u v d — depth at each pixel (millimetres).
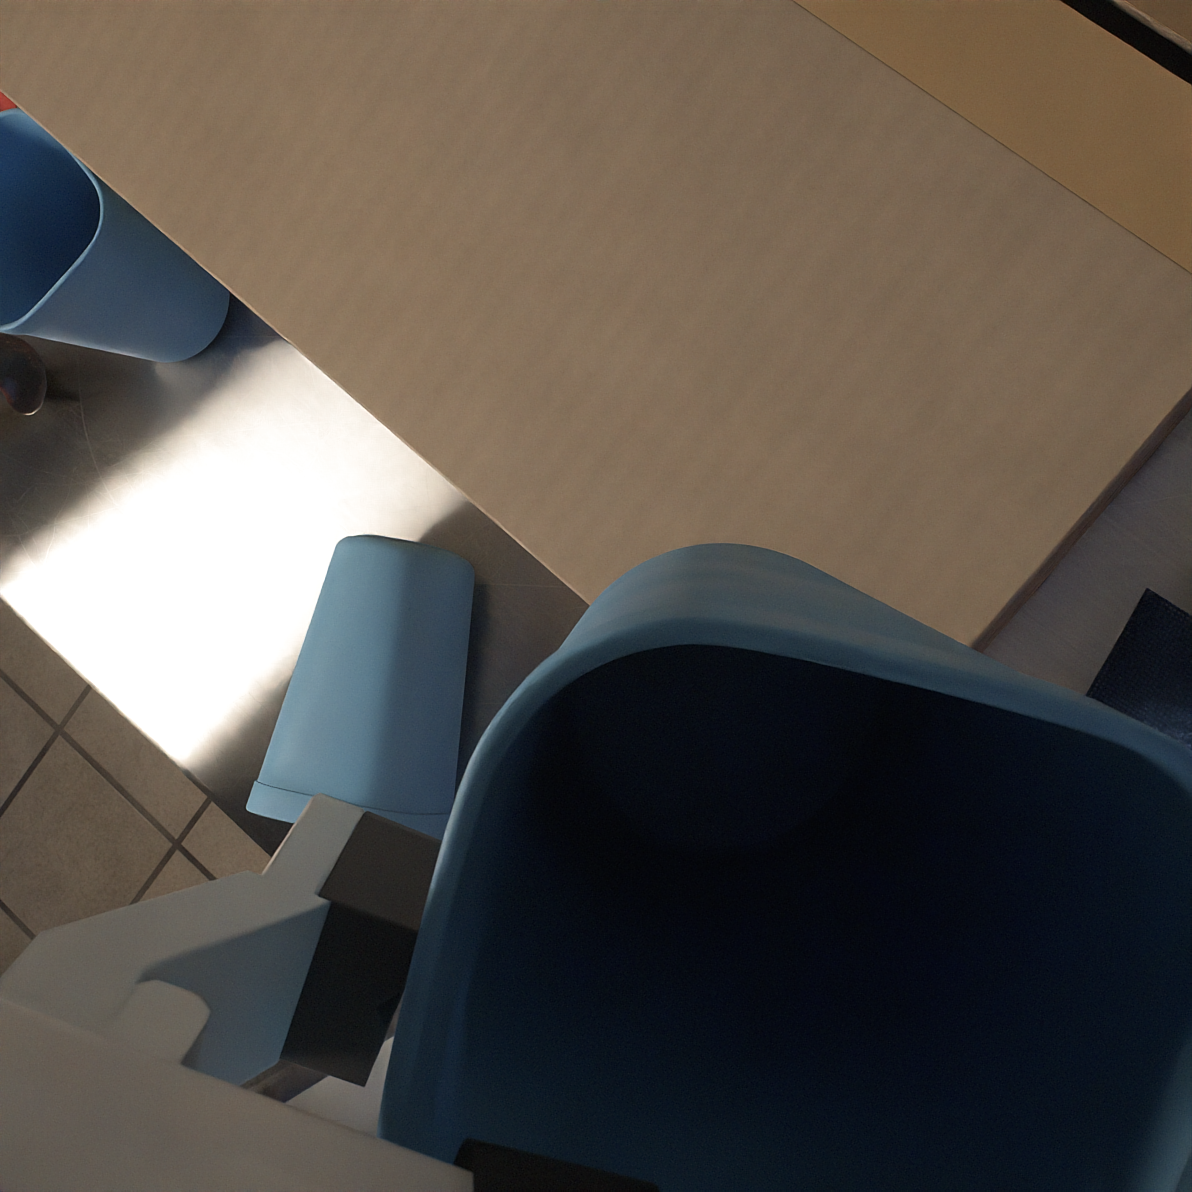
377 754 431
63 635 532
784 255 239
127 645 524
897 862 173
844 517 236
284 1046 116
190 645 517
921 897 163
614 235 250
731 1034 155
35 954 92
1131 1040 113
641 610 104
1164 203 219
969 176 229
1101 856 123
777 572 151
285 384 514
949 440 230
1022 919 137
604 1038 147
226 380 520
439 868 98
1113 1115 113
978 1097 134
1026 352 226
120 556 528
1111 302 222
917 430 232
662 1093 142
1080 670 430
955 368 230
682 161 245
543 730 159
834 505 237
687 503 245
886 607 145
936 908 158
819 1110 144
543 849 167
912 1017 151
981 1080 135
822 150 237
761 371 241
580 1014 149
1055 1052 125
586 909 169
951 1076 140
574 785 191
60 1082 74
